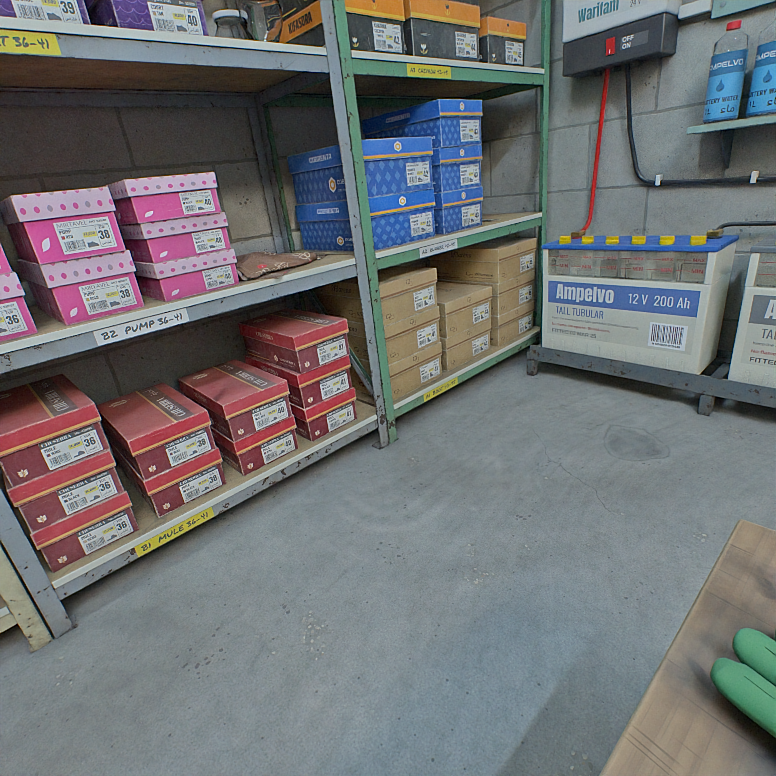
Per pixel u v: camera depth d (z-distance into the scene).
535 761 0.635
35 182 1.049
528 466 1.256
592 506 1.084
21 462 0.830
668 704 0.293
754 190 1.346
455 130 1.366
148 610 0.953
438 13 1.237
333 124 1.518
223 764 0.676
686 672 0.310
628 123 1.489
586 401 1.552
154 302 0.945
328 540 1.081
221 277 0.999
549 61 1.563
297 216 1.445
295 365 1.189
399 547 1.034
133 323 0.885
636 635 0.783
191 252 0.948
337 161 1.228
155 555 1.102
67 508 0.898
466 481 1.227
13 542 0.829
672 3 1.274
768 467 1.138
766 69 1.165
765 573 0.373
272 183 1.406
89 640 0.901
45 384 1.024
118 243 0.852
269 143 1.351
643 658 0.746
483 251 1.670
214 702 0.761
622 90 1.495
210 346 1.404
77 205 0.796
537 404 1.572
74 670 0.845
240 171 1.350
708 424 1.342
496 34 1.391
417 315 1.429
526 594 0.883
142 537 0.984
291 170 1.387
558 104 1.649
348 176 1.132
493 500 1.144
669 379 1.422
